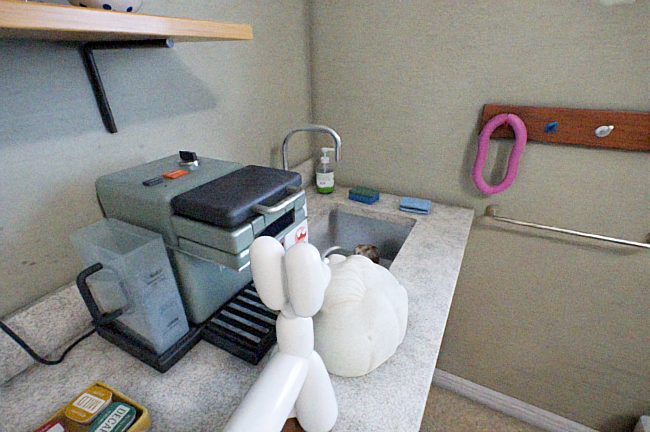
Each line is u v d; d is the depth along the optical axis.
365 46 0.994
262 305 0.597
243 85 0.847
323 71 1.090
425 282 0.715
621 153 0.819
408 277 0.731
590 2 0.731
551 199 0.936
